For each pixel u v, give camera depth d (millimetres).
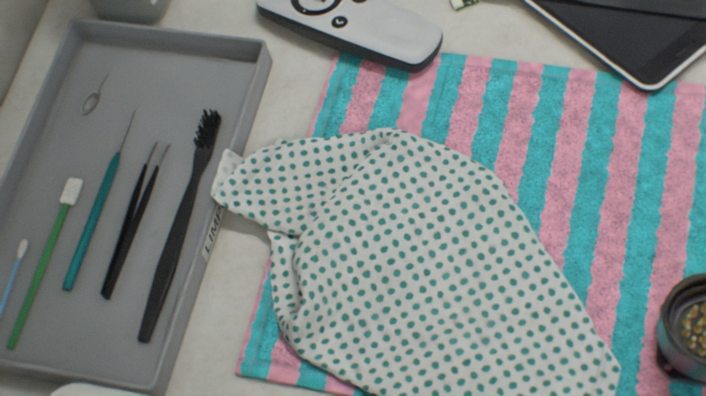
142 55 787
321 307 653
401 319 660
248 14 799
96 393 615
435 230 674
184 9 808
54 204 736
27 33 811
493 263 664
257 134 747
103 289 689
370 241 667
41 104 758
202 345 677
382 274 668
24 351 686
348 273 666
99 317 691
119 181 738
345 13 757
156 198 728
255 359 664
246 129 737
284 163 718
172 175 735
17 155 737
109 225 722
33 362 682
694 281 607
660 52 724
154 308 683
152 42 787
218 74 771
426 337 649
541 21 764
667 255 664
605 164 699
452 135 723
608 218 680
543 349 635
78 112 770
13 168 734
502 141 716
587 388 620
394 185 686
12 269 715
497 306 653
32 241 724
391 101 742
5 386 680
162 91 770
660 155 697
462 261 668
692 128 704
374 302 667
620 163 698
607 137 708
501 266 662
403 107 738
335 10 758
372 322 663
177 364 673
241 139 730
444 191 685
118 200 731
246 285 693
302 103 755
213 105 759
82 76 785
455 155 699
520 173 703
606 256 668
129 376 669
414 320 658
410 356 644
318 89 759
